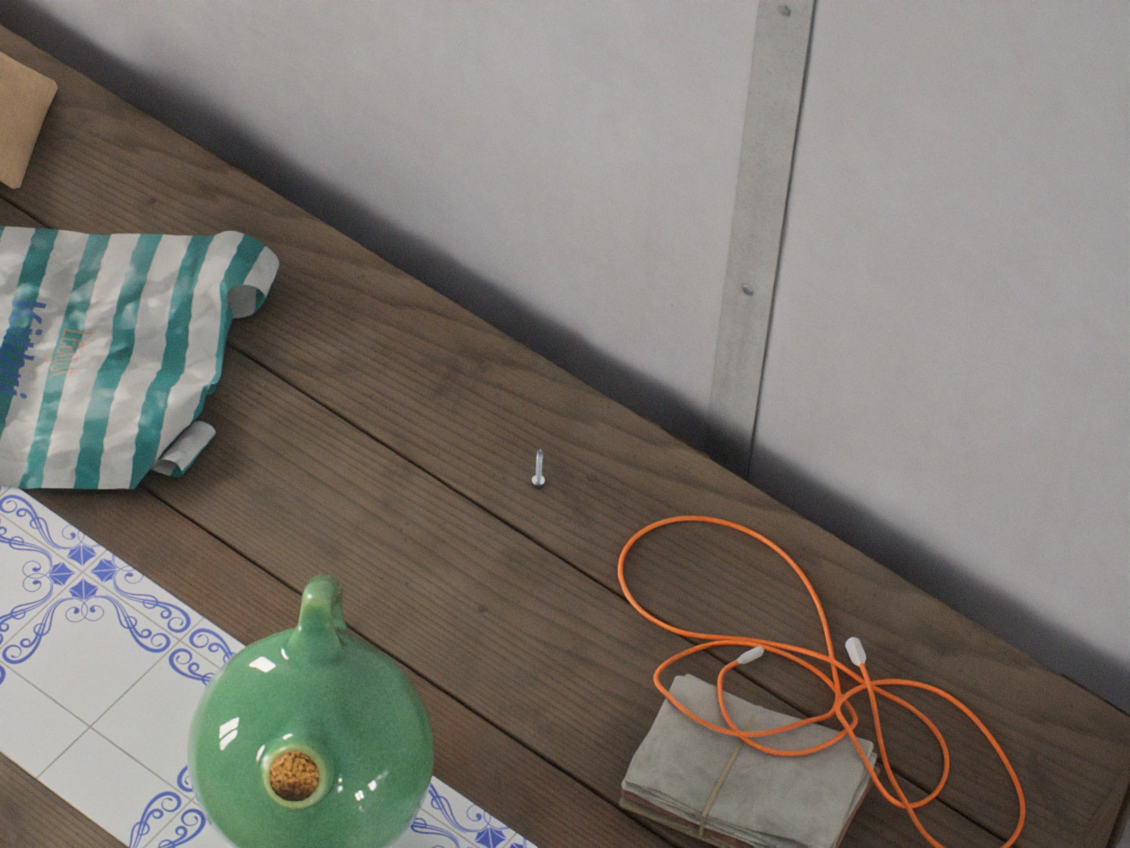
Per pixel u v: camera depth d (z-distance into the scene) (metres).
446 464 2.400
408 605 2.311
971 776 2.232
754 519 2.377
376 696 2.065
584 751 2.234
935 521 2.382
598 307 2.494
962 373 2.244
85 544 2.332
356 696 2.056
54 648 2.269
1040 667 2.297
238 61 2.606
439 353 2.473
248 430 2.414
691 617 2.315
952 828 2.203
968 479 2.321
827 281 2.278
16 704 2.236
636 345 2.493
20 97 2.591
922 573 2.438
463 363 2.467
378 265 2.531
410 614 2.306
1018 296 2.149
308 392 2.442
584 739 2.240
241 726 2.047
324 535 2.350
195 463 2.390
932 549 2.408
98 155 2.599
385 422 2.424
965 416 2.274
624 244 2.415
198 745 2.075
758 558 2.353
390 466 2.396
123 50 2.716
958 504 2.349
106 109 2.635
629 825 2.195
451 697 2.266
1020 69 2.002
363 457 2.401
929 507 2.376
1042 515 2.290
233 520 2.356
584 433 2.425
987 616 2.418
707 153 2.273
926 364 2.265
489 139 2.442
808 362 2.358
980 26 2.000
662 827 2.195
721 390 2.451
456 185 2.513
